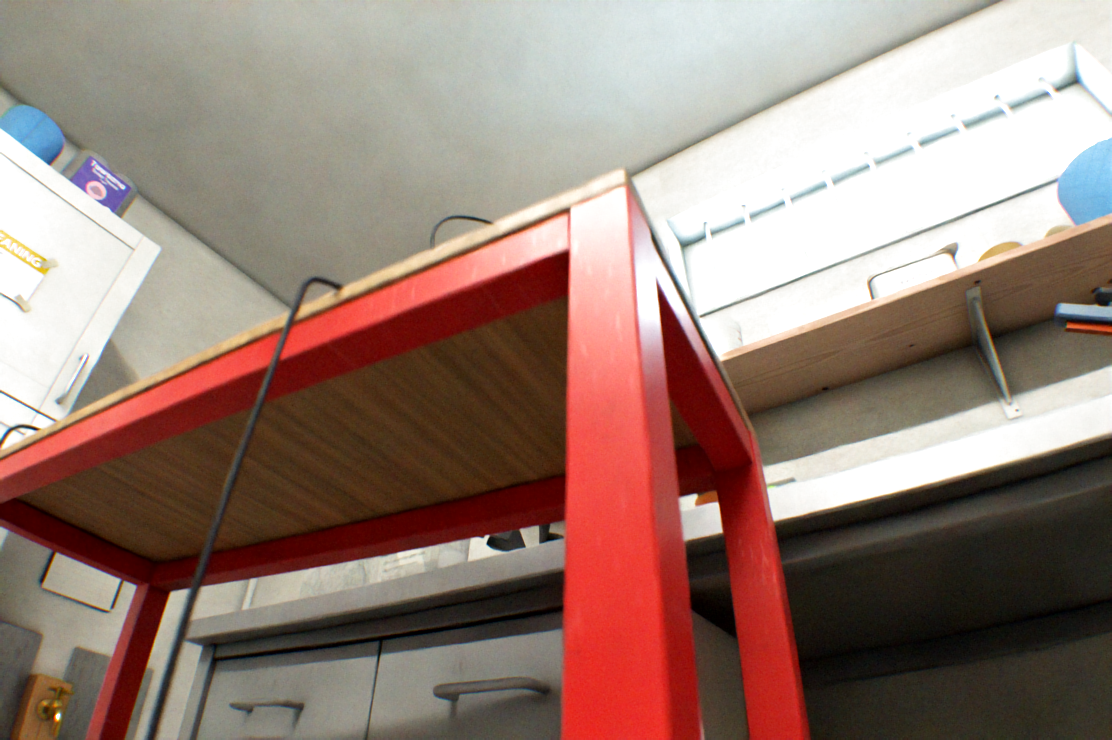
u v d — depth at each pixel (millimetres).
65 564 1660
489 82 1910
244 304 2536
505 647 716
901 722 929
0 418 1245
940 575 686
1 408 1253
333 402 516
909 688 949
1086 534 600
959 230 1334
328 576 1937
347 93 1941
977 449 505
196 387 461
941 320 1132
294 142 2084
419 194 2252
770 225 1886
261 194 2258
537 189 2224
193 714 960
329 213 2327
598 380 268
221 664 1007
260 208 2310
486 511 621
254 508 689
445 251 391
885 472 541
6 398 1268
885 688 969
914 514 541
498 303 369
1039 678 849
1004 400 1094
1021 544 617
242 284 2558
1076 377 1039
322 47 1819
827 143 1715
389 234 2404
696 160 2013
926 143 1677
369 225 2370
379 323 386
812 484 574
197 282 2371
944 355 1211
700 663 669
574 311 301
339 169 2171
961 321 1132
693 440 550
